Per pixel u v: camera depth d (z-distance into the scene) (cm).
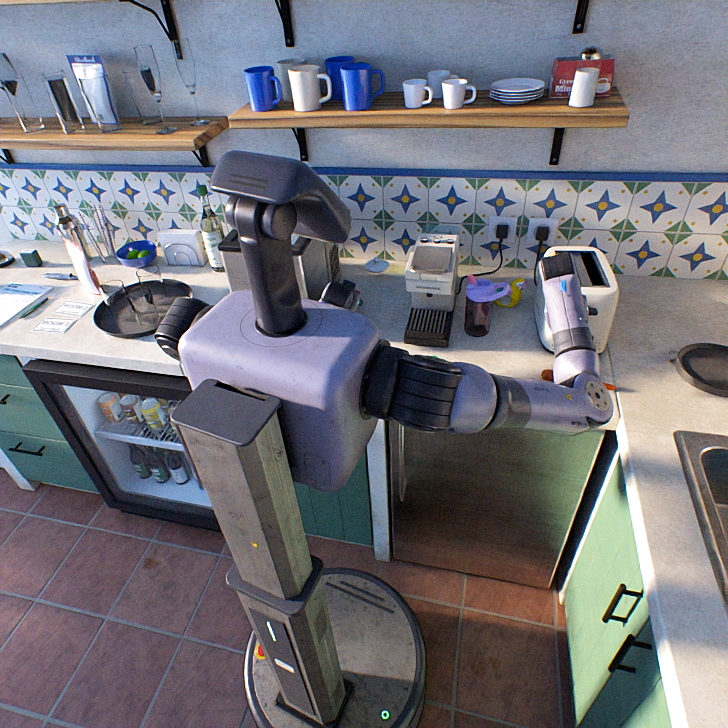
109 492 201.4
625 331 142.4
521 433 133.9
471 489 153.6
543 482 143.7
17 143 162.5
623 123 117.6
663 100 132.8
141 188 188.3
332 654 117.3
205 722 159.8
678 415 118.2
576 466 136.5
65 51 164.2
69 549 209.4
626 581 111.4
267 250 68.1
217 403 71.4
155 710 163.4
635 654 102.3
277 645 106.8
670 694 79.9
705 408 119.2
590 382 89.3
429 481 156.2
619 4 123.1
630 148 141.5
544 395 82.7
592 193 150.2
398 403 74.7
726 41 122.8
